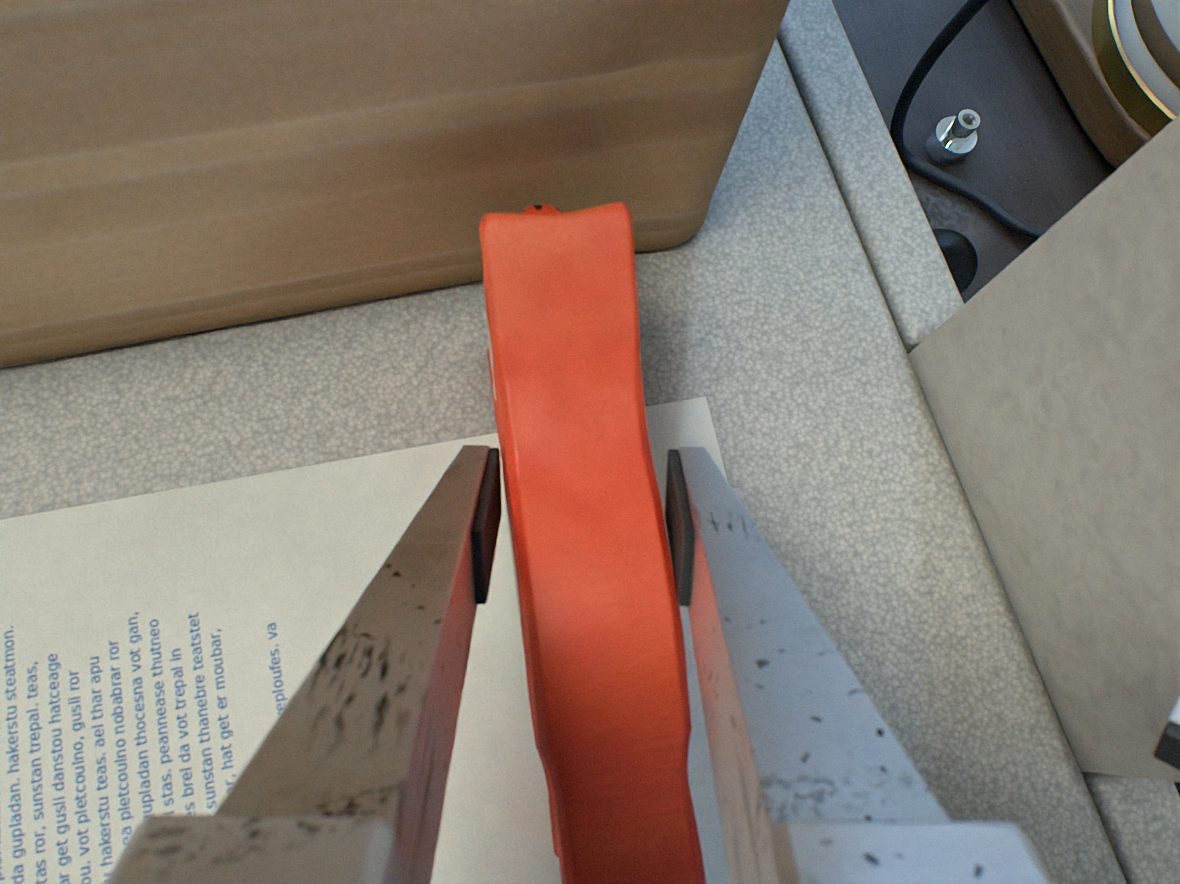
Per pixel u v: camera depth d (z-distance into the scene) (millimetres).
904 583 220
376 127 165
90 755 196
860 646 215
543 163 189
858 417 232
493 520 169
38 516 209
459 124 170
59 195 162
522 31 150
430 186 187
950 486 228
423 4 140
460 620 139
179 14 130
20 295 190
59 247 177
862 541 223
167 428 217
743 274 240
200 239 186
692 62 168
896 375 236
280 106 154
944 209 391
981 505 226
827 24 265
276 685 203
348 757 98
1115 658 192
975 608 220
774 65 260
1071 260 175
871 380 235
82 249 179
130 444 216
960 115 380
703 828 201
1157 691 182
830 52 262
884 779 96
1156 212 153
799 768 97
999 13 423
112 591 206
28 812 192
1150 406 165
